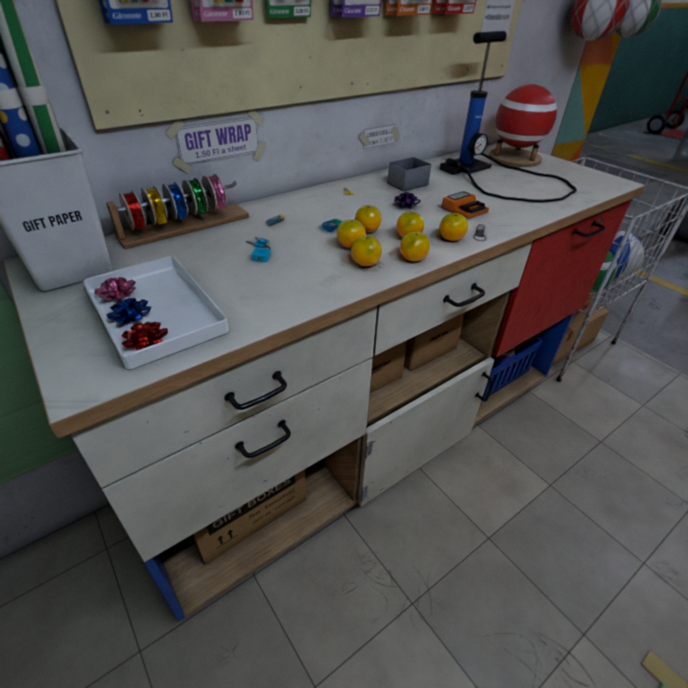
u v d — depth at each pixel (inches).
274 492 49.97
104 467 28.07
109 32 32.47
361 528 56.49
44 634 46.81
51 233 30.86
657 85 215.42
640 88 207.66
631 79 199.07
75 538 54.68
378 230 42.13
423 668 45.28
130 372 26.73
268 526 52.81
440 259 38.13
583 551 54.88
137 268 34.13
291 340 31.12
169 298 32.48
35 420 45.60
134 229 40.07
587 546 55.37
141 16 31.18
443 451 65.87
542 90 53.13
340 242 38.44
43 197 29.33
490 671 45.21
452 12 45.90
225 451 34.25
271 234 40.99
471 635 47.63
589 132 201.92
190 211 41.75
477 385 56.84
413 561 53.47
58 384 25.84
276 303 32.58
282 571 52.24
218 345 28.82
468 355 56.19
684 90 234.76
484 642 47.16
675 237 122.37
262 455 37.38
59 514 54.27
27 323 30.12
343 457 52.95
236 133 42.22
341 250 38.96
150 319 30.51
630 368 80.83
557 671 45.34
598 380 78.23
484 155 57.47
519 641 47.30
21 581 50.75
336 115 47.59
